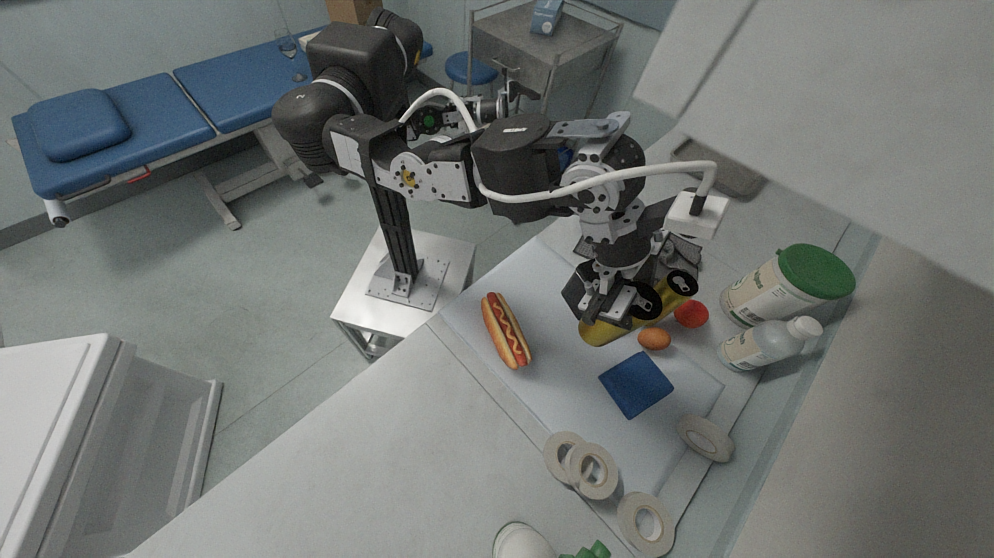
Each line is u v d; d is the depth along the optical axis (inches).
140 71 64.63
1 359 33.64
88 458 32.39
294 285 65.58
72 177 47.65
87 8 55.54
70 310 61.06
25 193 64.79
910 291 17.90
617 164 9.98
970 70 2.42
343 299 43.76
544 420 21.02
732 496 16.84
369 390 21.69
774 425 18.39
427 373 22.43
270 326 60.74
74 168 48.35
